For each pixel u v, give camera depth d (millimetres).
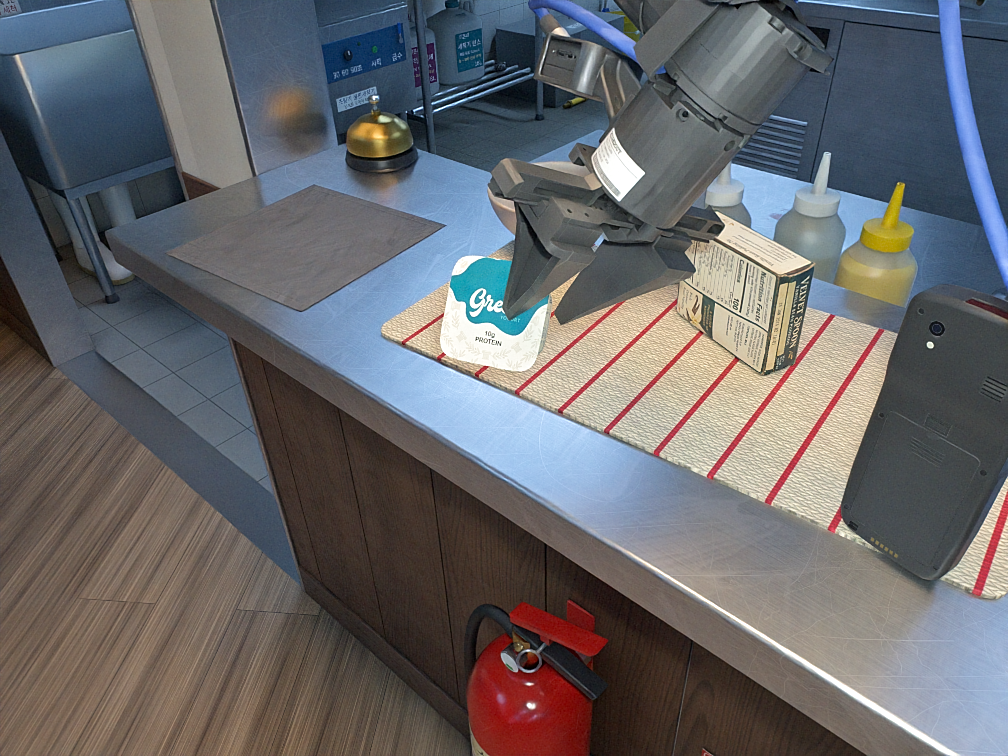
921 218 1130
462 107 4241
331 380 636
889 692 393
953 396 388
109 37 2360
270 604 1665
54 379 2354
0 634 1633
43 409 2238
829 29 2210
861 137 2281
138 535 1837
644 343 639
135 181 3185
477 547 1044
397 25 3082
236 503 1908
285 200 900
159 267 788
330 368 633
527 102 4267
